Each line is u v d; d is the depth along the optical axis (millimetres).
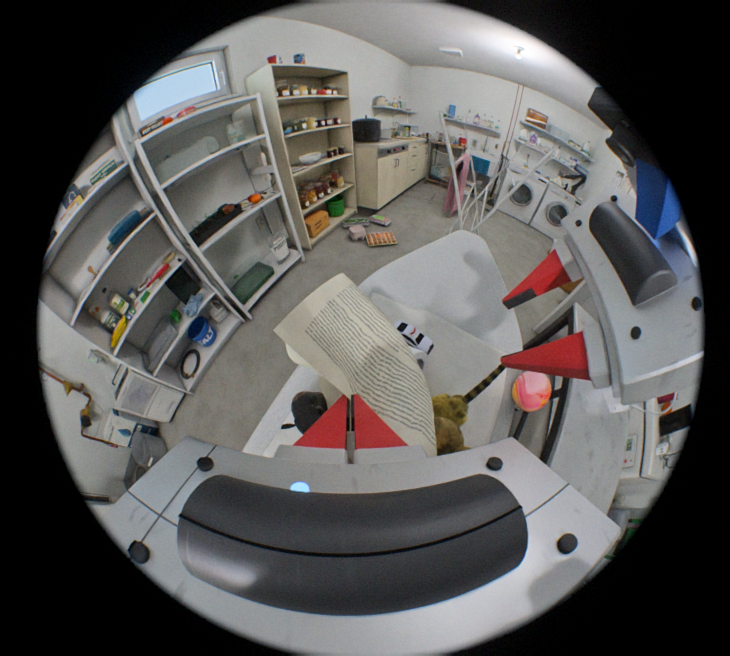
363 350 168
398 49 691
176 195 633
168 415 882
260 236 1486
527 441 887
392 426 121
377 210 2188
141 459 557
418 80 1443
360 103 1332
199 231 809
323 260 1727
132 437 577
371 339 173
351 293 179
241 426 991
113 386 491
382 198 2002
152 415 734
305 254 1790
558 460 201
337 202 1843
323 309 150
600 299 56
